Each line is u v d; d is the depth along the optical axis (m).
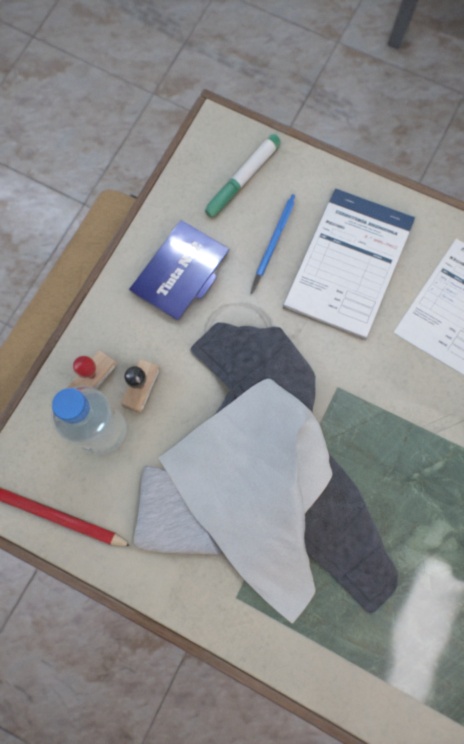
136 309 0.708
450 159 1.811
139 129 1.831
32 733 1.424
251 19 1.931
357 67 1.889
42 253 1.728
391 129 1.836
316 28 1.923
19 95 1.856
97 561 0.636
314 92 1.867
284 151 0.762
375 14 1.936
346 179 0.752
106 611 1.489
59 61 1.887
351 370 0.691
